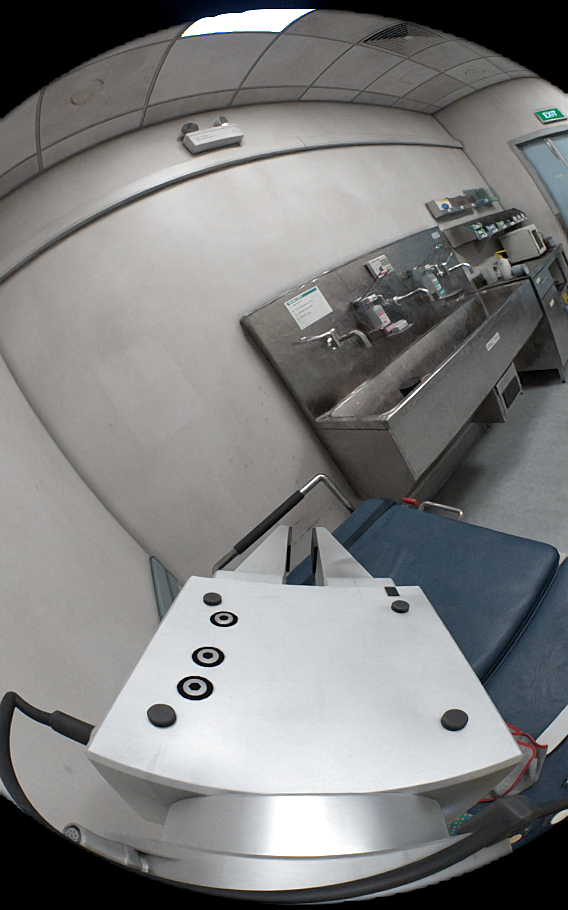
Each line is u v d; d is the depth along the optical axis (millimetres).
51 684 263
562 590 419
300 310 1463
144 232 1171
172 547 1367
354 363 1615
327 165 1539
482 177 2360
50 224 916
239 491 1489
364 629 89
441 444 1270
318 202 1538
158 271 1232
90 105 562
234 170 1303
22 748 127
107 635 508
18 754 114
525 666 361
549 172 1733
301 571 908
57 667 304
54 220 951
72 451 1150
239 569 144
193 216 1259
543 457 1666
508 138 1690
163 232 1210
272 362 1467
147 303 1231
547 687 304
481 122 1727
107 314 1159
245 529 1514
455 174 2124
